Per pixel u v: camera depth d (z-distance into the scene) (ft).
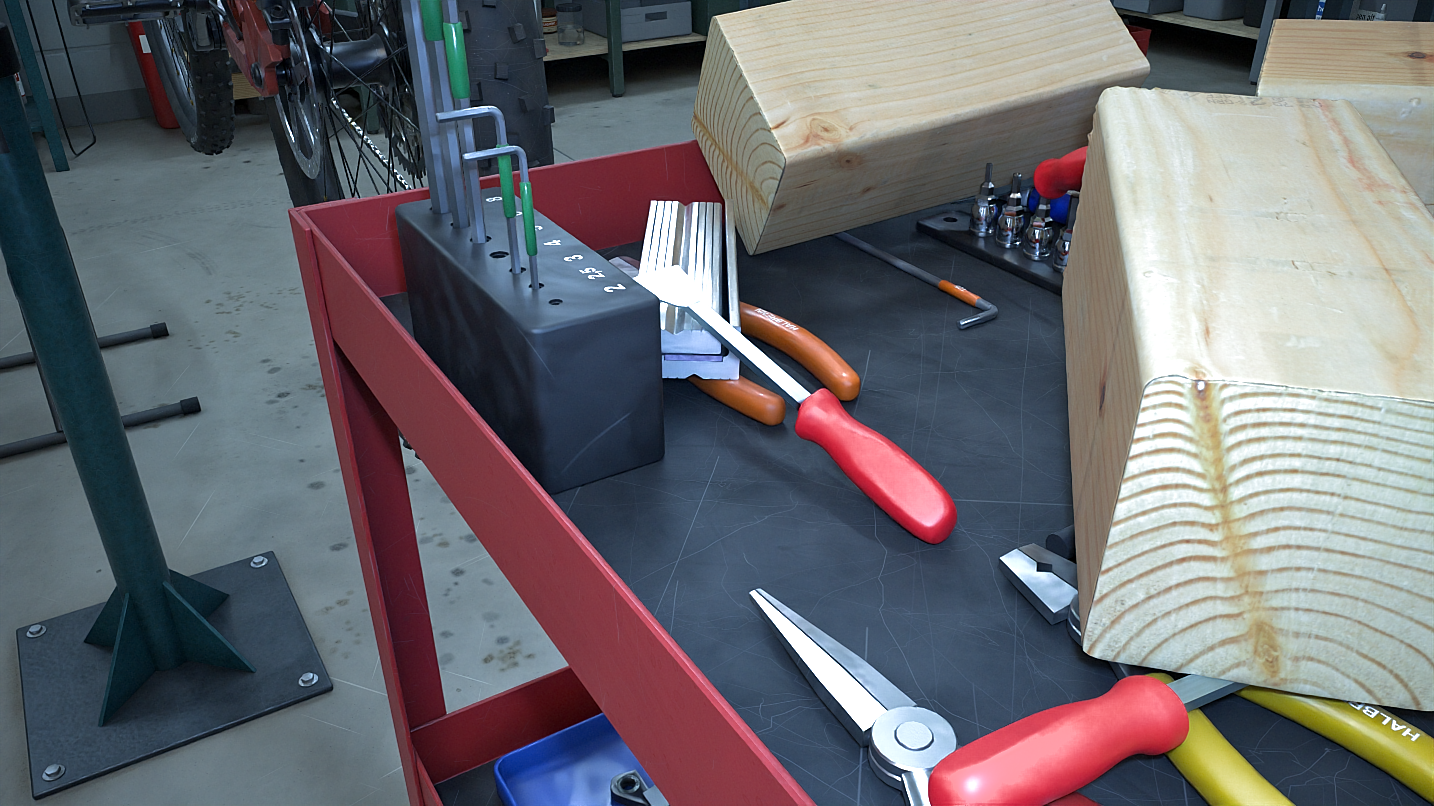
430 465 1.346
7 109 3.605
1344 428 0.787
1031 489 1.295
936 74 1.755
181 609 4.630
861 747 0.952
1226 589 0.887
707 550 1.196
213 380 7.091
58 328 3.945
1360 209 1.031
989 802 0.789
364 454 1.906
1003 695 1.005
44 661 4.787
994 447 1.376
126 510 4.352
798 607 1.113
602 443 1.290
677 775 0.881
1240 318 0.864
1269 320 0.861
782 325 1.595
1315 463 0.807
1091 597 0.931
